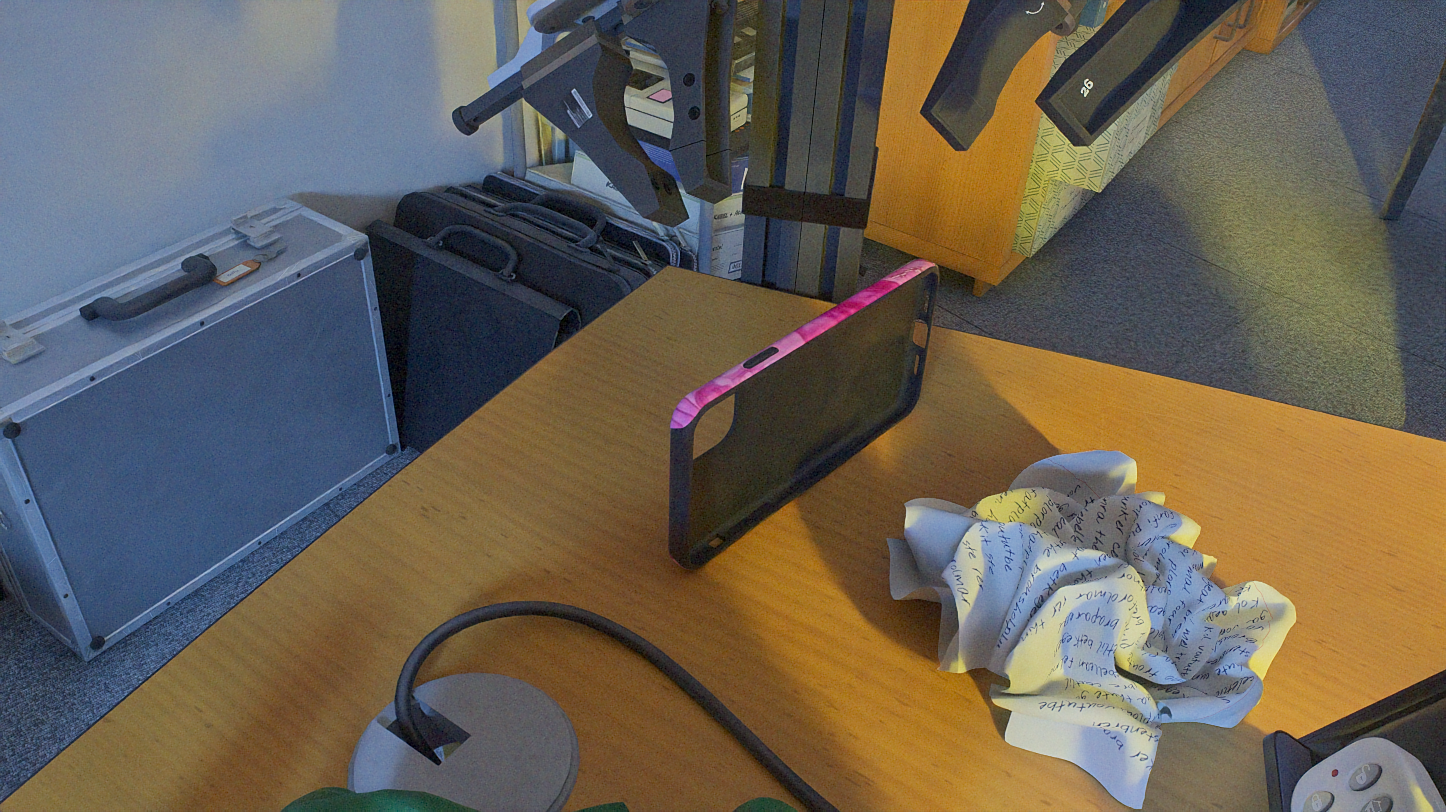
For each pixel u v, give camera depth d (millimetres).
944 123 517
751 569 467
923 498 470
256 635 429
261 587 448
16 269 1274
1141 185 2393
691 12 481
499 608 429
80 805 373
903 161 1966
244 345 1343
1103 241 2205
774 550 476
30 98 1217
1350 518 507
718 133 500
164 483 1325
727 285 630
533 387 552
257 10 1392
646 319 601
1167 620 436
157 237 1399
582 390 552
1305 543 494
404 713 402
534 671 422
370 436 1574
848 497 503
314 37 1471
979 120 523
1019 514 471
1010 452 531
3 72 1186
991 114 526
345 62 1525
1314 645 450
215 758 388
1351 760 346
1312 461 536
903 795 390
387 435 1601
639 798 384
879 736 408
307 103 1501
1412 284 2135
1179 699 401
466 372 1568
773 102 575
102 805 373
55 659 1340
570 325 1533
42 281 1303
